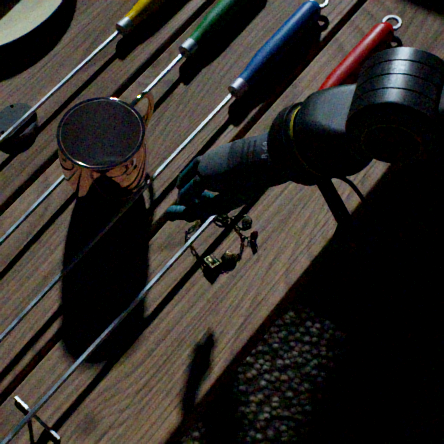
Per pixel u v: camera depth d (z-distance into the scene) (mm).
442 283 1474
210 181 621
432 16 856
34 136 861
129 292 744
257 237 751
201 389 684
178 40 900
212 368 692
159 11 928
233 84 826
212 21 875
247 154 603
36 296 759
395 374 1401
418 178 1597
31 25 924
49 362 720
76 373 710
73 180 741
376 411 1373
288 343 1463
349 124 510
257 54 839
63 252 779
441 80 492
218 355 697
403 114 478
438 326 1433
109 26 929
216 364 693
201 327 713
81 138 798
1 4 977
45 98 865
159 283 743
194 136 807
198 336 709
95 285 754
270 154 581
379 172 766
